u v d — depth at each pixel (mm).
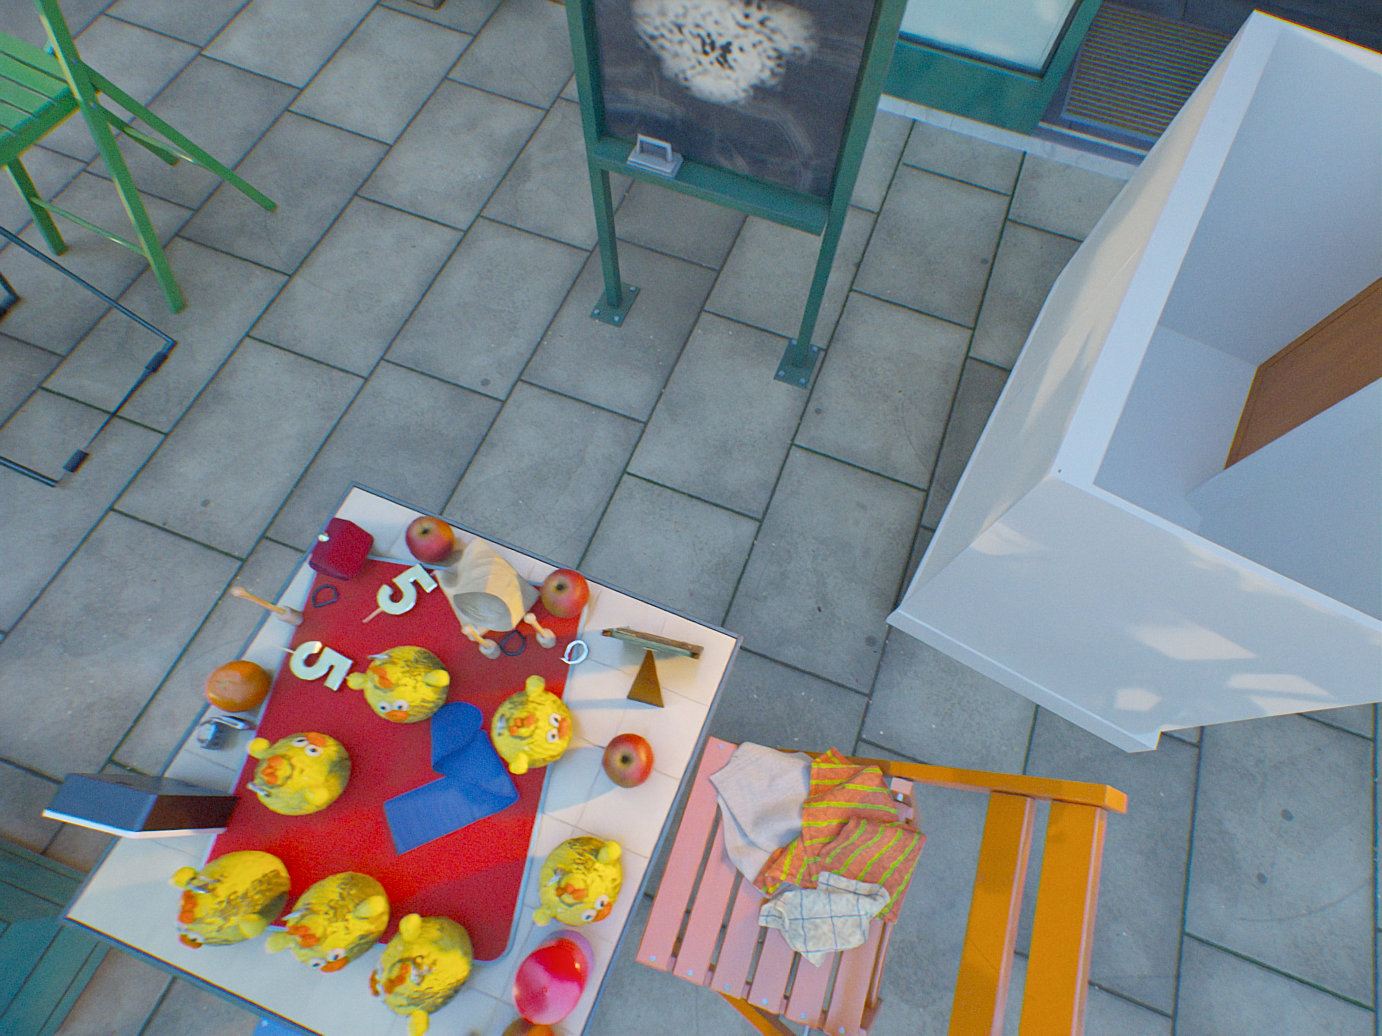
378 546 864
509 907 722
